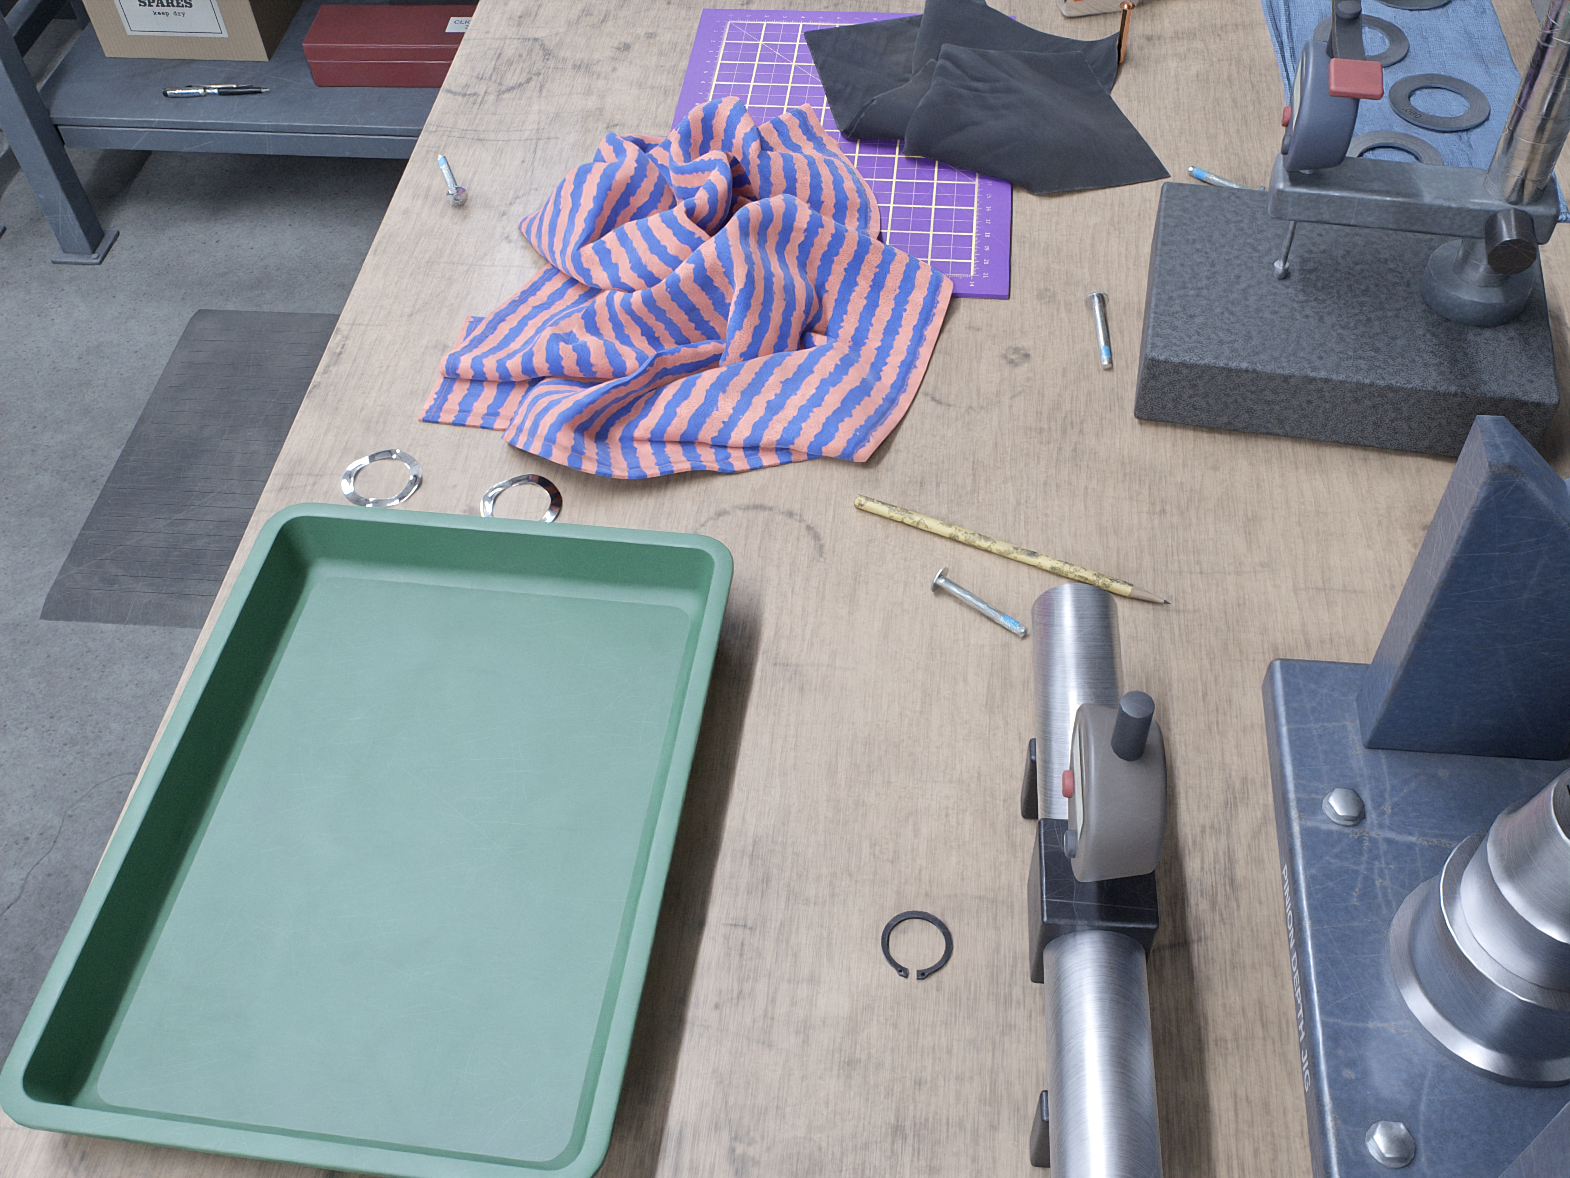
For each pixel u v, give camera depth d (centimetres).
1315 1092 56.6
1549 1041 54.3
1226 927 63.1
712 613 70.0
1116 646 63.8
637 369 83.2
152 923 64.3
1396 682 61.8
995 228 92.1
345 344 88.0
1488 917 53.1
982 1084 59.3
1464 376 75.9
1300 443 80.3
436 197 96.6
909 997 61.7
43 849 172.4
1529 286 77.5
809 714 70.6
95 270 238.1
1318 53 71.2
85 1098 59.7
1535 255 72.7
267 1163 58.3
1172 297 80.4
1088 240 91.6
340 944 63.6
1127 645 72.4
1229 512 77.5
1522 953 52.4
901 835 66.4
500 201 96.1
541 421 79.2
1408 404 76.6
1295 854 62.5
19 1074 57.3
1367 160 76.4
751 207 82.6
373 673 72.5
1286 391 77.6
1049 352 85.5
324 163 253.9
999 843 66.0
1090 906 55.0
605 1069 56.6
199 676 68.8
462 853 66.1
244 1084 59.9
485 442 82.6
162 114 225.3
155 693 185.8
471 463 81.6
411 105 224.5
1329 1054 57.1
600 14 109.6
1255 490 78.4
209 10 227.5
